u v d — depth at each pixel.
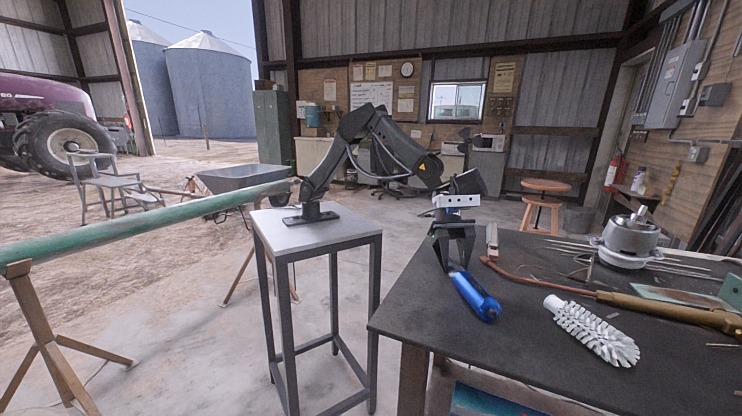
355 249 2.652
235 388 1.237
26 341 1.467
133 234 1.130
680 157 2.201
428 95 4.913
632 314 0.530
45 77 8.652
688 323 0.509
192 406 1.154
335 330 1.375
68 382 0.949
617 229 0.660
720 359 0.429
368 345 1.039
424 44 4.898
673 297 0.575
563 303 0.495
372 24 5.155
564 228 3.305
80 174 4.952
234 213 3.618
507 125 4.532
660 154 2.471
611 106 3.825
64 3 8.667
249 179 2.880
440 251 0.652
